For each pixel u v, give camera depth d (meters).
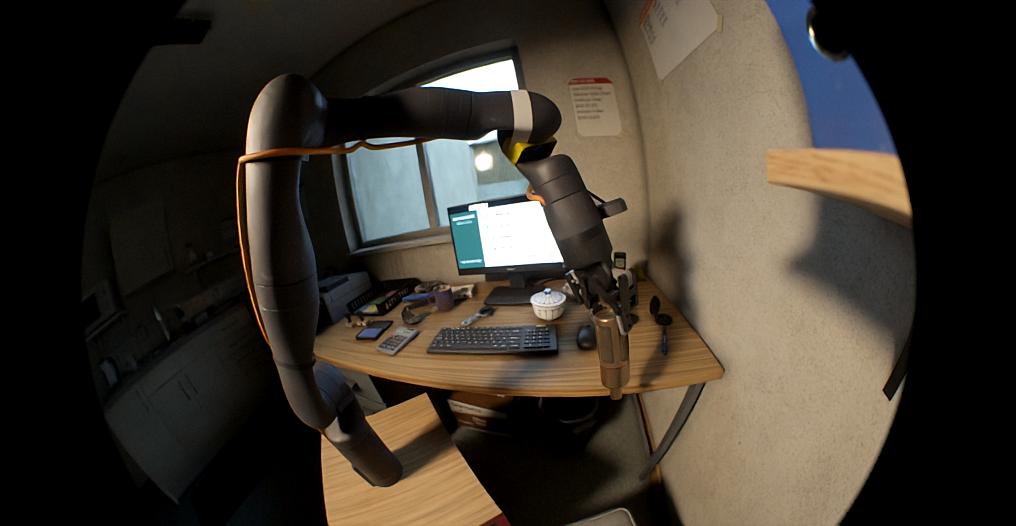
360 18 0.629
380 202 2.479
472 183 5.560
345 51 0.868
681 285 0.678
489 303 0.959
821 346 0.108
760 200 0.256
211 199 1.029
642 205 0.932
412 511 0.310
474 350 0.662
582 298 0.381
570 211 0.279
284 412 1.196
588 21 0.620
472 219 0.946
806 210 0.139
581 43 0.690
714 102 0.295
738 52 0.137
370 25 0.726
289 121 0.137
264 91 0.106
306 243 0.214
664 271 0.824
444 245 1.239
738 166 0.299
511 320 0.827
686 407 0.482
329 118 0.198
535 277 1.189
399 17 0.742
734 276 0.380
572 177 0.273
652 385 0.434
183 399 0.444
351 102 0.207
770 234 0.243
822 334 0.110
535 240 0.892
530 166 0.294
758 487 0.135
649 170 0.828
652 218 0.896
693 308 0.593
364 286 1.272
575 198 0.276
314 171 1.257
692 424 0.496
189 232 0.828
